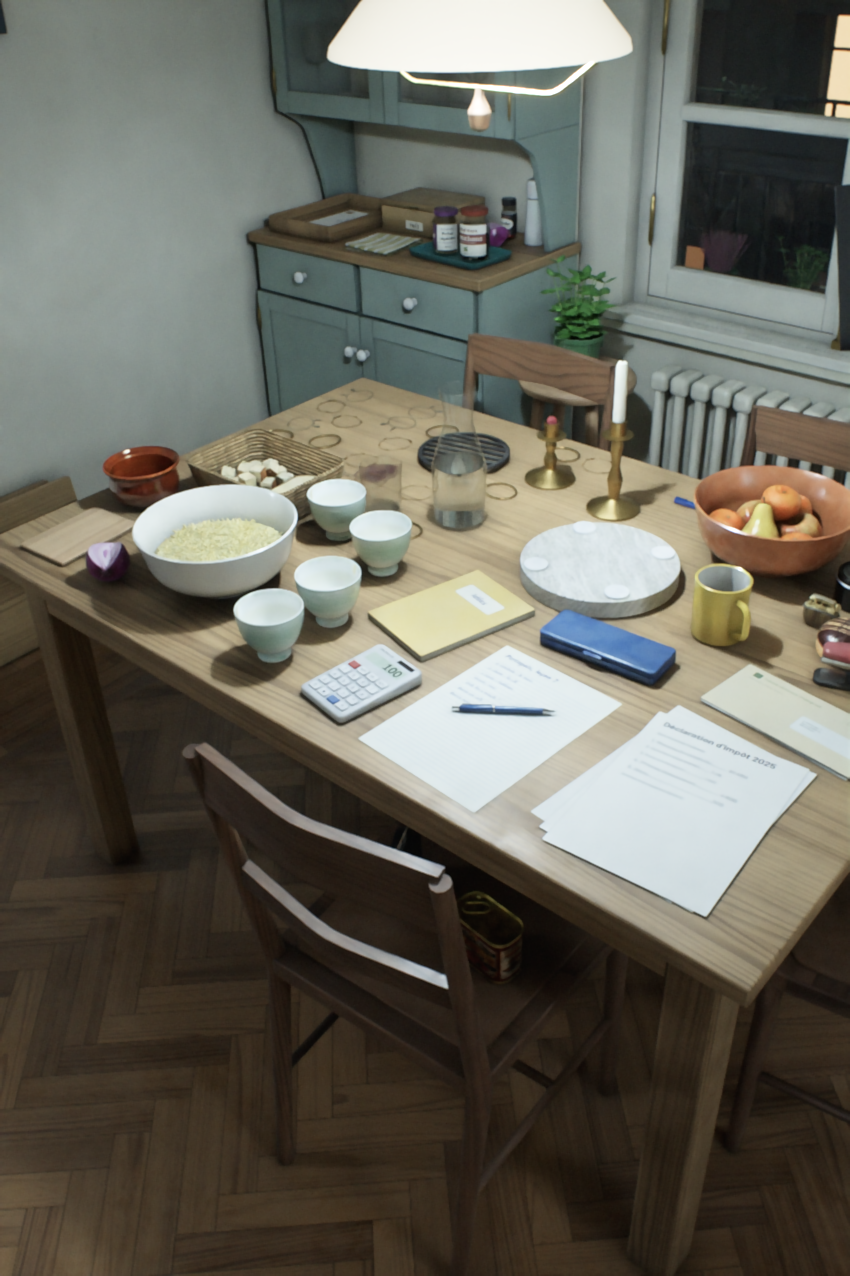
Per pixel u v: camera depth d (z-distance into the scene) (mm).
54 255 2829
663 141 2825
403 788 1418
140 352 3130
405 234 3142
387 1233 1696
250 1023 2024
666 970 1302
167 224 3050
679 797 1383
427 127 2823
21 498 2937
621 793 1393
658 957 1216
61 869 2359
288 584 1839
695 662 1623
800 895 1248
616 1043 1803
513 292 2877
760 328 2872
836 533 1698
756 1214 1700
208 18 2921
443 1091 1897
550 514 2011
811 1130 1813
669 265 2969
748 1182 1744
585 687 1581
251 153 3177
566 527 1907
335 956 1349
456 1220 1545
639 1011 2019
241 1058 1963
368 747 1487
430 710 1548
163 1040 1999
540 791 1405
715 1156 1782
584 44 1312
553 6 1305
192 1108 1884
